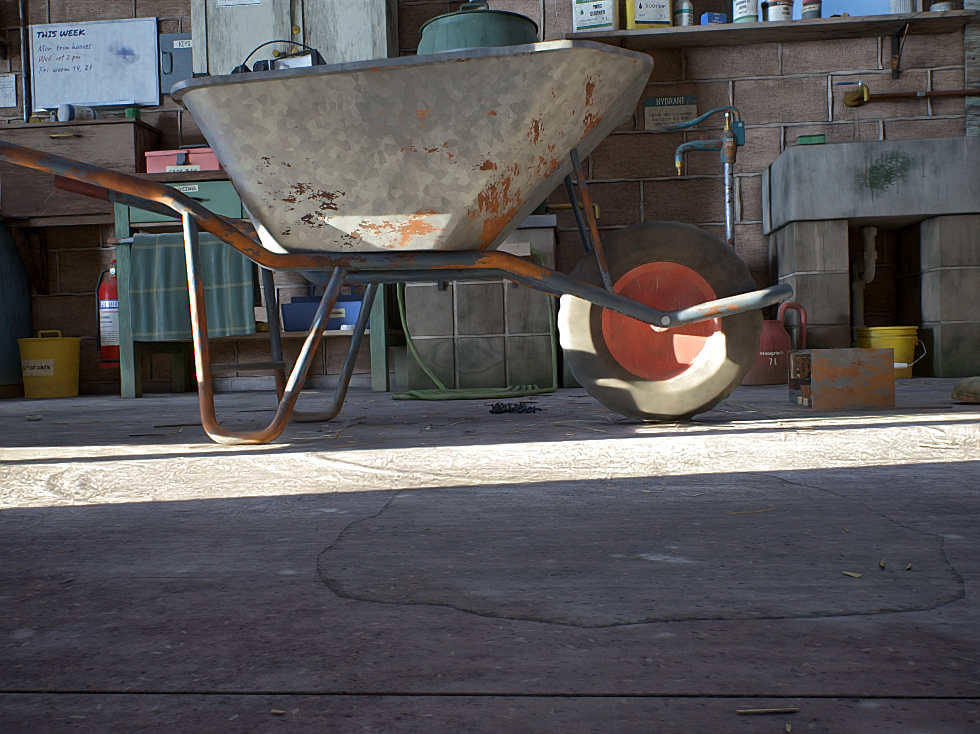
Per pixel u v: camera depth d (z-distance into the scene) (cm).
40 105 427.7
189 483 112.5
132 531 82.0
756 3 381.6
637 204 405.5
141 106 423.4
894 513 80.3
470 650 46.8
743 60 399.6
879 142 344.7
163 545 75.4
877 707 38.1
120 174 159.4
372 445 152.8
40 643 50.0
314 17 389.4
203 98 154.5
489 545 71.6
